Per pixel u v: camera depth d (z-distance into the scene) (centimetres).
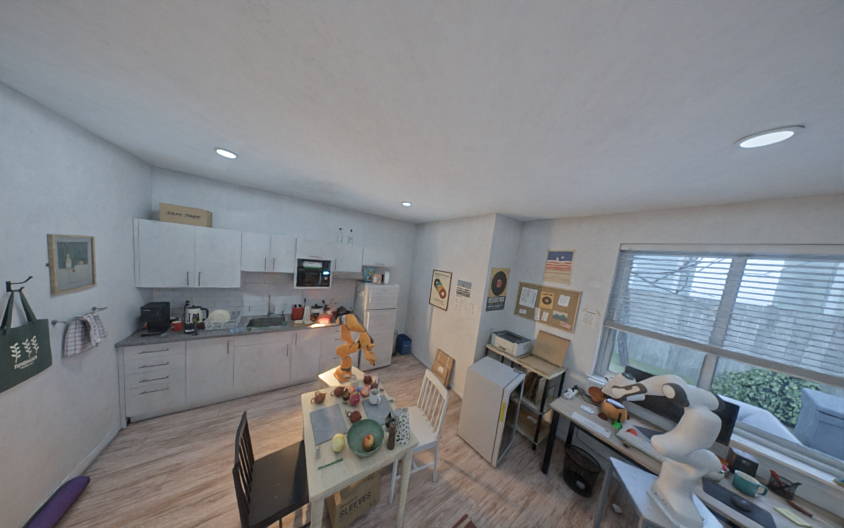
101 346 167.6
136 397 194.5
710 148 95.1
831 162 95.5
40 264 123.3
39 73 94.5
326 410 152.5
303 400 160.5
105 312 169.7
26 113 113.4
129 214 190.0
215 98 98.3
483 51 62.9
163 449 178.1
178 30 66.9
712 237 157.7
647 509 108.4
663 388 114.3
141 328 213.7
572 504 170.5
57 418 137.0
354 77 77.6
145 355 193.6
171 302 238.5
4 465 111.6
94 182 154.6
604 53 59.7
